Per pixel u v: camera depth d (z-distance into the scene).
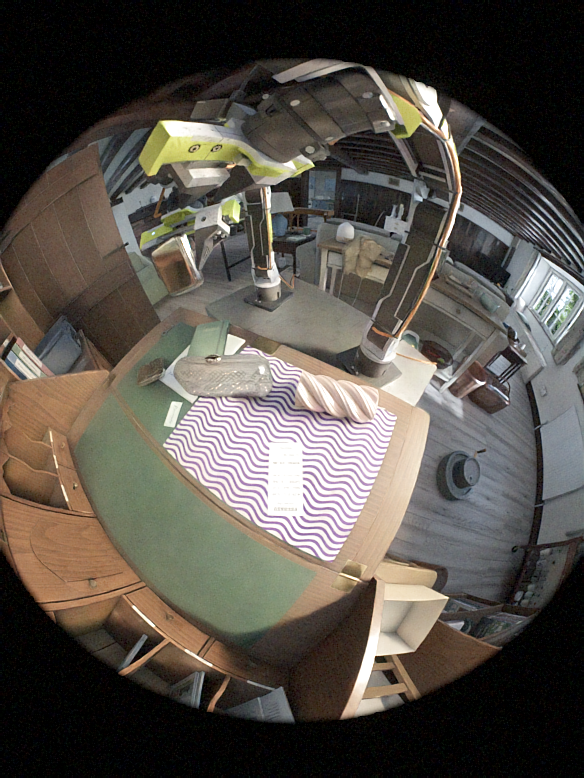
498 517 0.653
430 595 0.228
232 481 0.297
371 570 0.206
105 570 0.105
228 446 0.331
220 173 0.069
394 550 0.726
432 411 1.198
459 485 0.788
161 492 0.274
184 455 0.317
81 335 0.555
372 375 0.448
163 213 0.171
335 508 0.273
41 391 0.195
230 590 0.186
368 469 0.307
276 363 0.434
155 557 0.198
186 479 0.294
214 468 0.308
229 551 0.229
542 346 1.097
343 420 0.359
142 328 1.096
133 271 0.778
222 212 0.169
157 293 1.772
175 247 0.172
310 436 0.343
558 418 0.571
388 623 0.244
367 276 0.973
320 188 5.313
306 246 1.335
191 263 0.197
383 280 0.934
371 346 0.414
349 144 0.939
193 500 0.273
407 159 0.077
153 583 0.162
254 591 0.189
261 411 0.370
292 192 3.466
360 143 0.797
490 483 0.830
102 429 0.330
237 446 0.332
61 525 0.091
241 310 0.632
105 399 0.380
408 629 0.180
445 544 0.676
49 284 0.304
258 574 0.209
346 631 0.117
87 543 0.121
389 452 0.323
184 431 0.343
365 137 0.608
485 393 1.066
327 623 0.147
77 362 0.477
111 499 0.243
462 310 0.746
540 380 1.021
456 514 0.774
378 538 0.239
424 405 1.227
